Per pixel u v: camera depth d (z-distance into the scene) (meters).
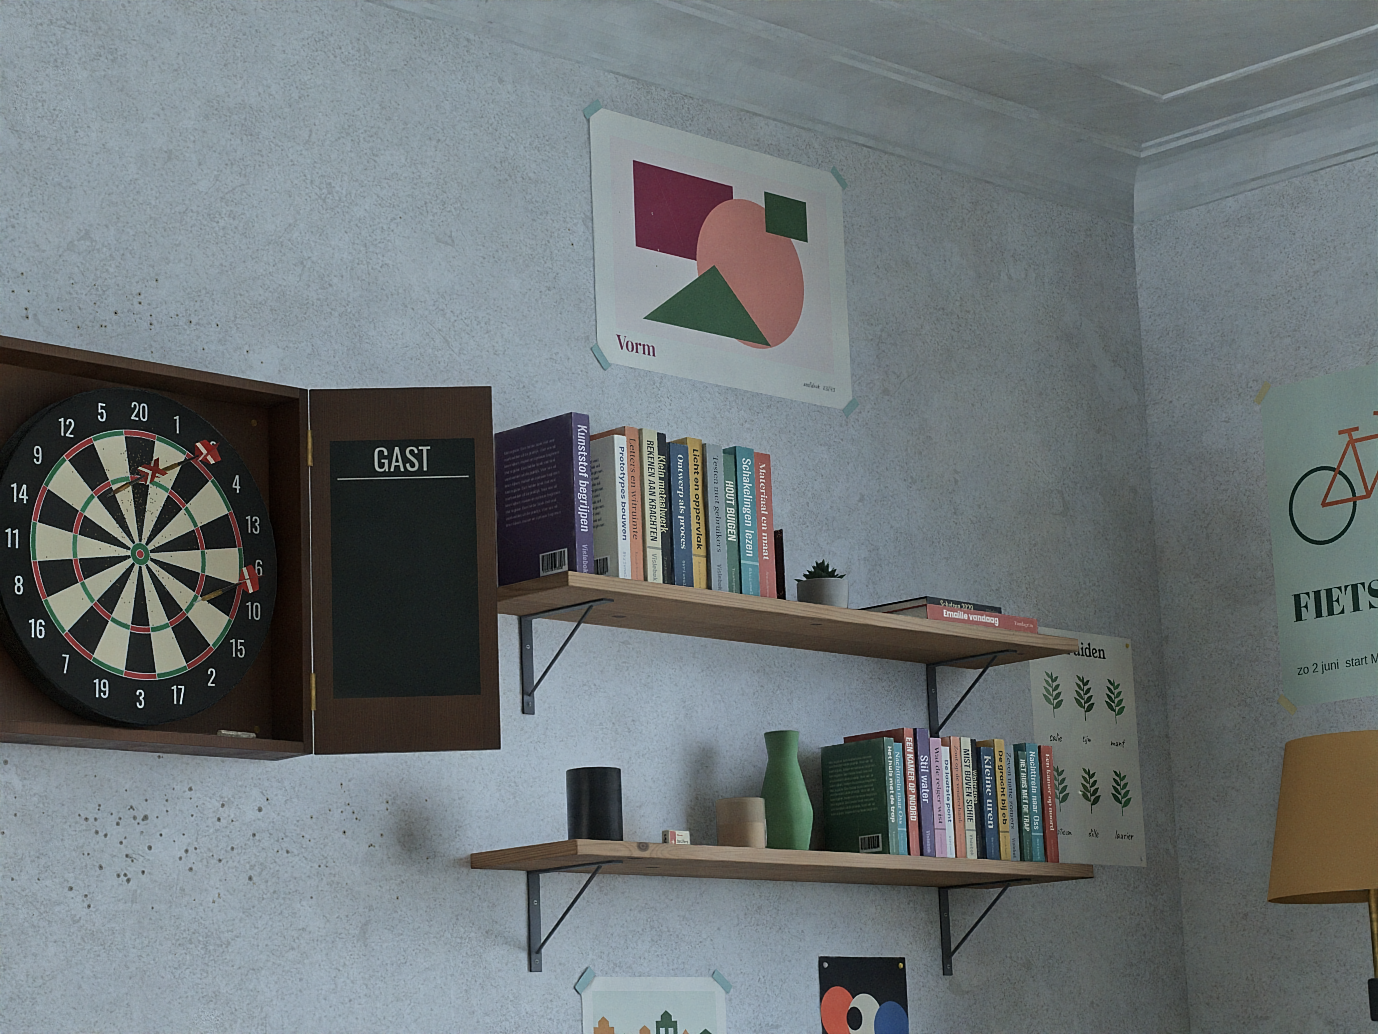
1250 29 5.025
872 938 4.893
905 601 4.866
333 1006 4.104
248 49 4.287
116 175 4.086
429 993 4.225
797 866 4.501
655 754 4.617
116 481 3.938
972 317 5.358
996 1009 5.081
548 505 4.376
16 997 3.760
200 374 4.022
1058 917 5.240
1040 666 5.323
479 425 4.157
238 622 4.039
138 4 4.162
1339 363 5.384
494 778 4.379
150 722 3.913
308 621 4.079
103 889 3.877
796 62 5.029
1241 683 5.457
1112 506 5.557
